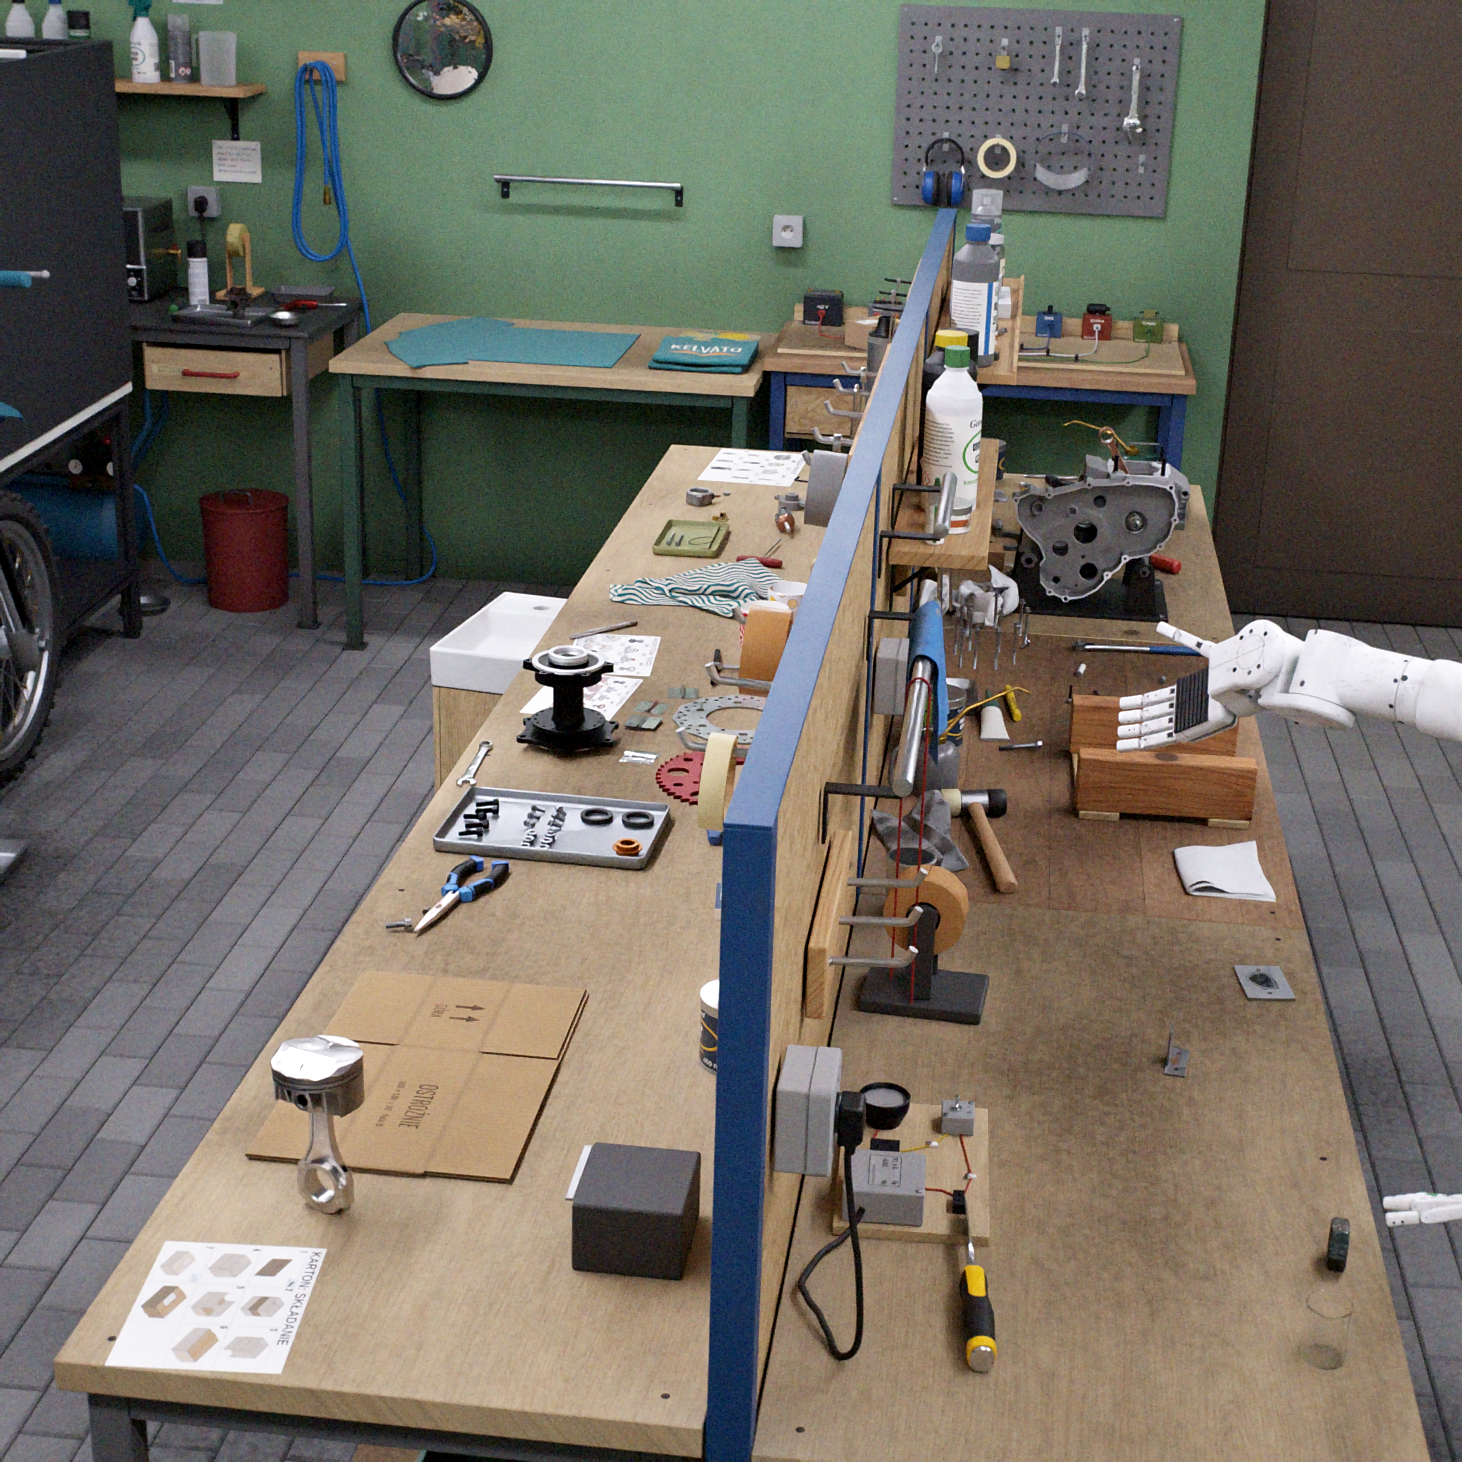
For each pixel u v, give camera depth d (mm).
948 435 3413
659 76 6777
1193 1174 2488
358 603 6658
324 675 6496
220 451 7337
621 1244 2228
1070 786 3535
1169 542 4851
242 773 5780
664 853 3198
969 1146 2505
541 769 3478
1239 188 6682
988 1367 2142
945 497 3125
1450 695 2514
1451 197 6778
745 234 6902
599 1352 2125
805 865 2227
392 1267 2242
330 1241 2281
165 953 4828
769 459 5333
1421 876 5413
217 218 7083
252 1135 2464
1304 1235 2383
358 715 6200
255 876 5206
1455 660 6931
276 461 7325
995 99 6667
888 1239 2352
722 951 1864
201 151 7019
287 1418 2103
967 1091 2642
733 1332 1985
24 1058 4394
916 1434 2060
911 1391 2118
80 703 6215
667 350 6501
